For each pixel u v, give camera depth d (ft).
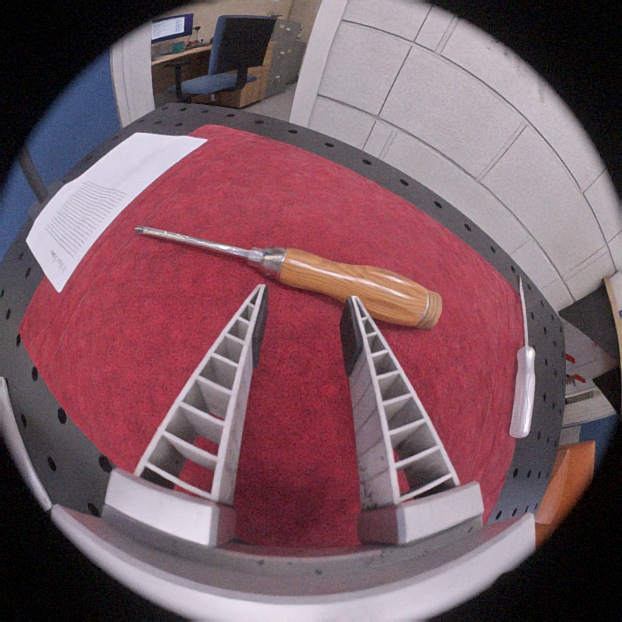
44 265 0.352
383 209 0.642
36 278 0.335
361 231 0.583
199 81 2.695
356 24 0.585
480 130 0.918
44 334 0.297
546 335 0.704
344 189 0.638
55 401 0.268
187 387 0.186
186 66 3.079
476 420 0.457
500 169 1.060
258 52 2.352
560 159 0.601
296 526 0.306
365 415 0.229
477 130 0.933
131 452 0.290
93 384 0.312
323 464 0.366
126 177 0.506
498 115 0.728
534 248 1.334
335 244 0.547
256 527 0.291
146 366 0.360
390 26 0.516
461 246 0.681
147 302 0.402
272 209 0.550
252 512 0.304
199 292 0.435
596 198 0.493
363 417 0.233
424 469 0.179
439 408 0.451
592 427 1.898
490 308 0.610
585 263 0.951
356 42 0.734
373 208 0.633
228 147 0.626
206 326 0.415
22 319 0.282
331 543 0.297
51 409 0.255
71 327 0.332
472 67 0.529
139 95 1.722
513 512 0.369
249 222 0.521
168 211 0.489
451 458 0.409
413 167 1.486
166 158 0.560
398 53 0.710
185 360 0.384
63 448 0.233
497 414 0.477
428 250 0.622
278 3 2.522
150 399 0.341
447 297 0.572
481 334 0.559
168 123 0.677
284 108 5.323
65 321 0.330
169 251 0.452
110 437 0.286
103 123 1.501
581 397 3.080
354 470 0.371
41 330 0.296
